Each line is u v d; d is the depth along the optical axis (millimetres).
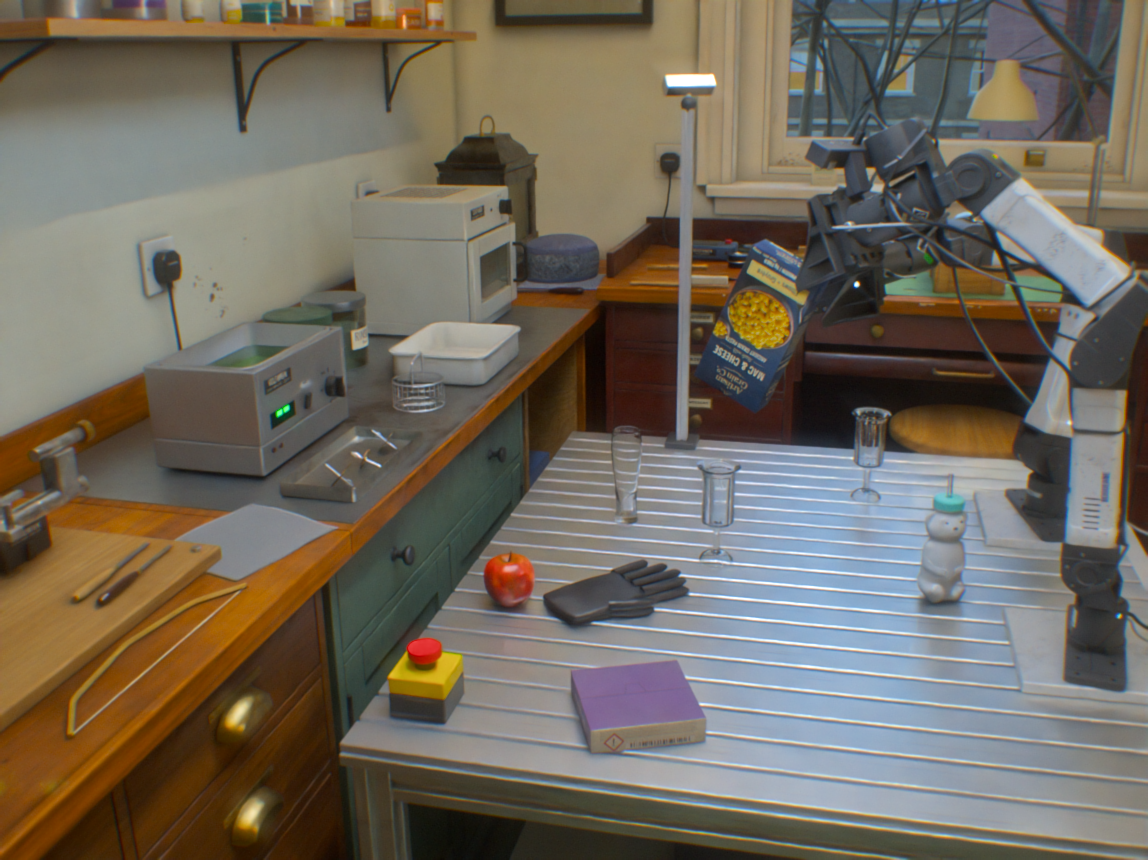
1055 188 2880
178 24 1508
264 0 2094
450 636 1482
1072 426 1317
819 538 1766
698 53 2908
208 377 1505
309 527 1382
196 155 1920
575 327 2391
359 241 2251
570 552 1728
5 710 967
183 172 1887
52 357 1607
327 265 2428
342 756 1252
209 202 1970
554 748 1241
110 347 1734
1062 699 1316
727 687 1356
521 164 2873
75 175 1625
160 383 1527
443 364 1953
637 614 1523
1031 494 1770
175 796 1091
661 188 3041
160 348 1862
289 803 1328
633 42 2939
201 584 1238
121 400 1743
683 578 1584
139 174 1772
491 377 1997
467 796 1248
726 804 1160
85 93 1631
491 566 1536
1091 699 1315
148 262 1796
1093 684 1308
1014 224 1277
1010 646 1428
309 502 1460
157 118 1805
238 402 1505
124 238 1748
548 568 1675
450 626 1508
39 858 857
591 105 3018
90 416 1673
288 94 2209
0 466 1497
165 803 1075
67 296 1629
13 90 1490
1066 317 1700
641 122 2999
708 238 3009
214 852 1168
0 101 1468
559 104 3038
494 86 3066
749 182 3028
